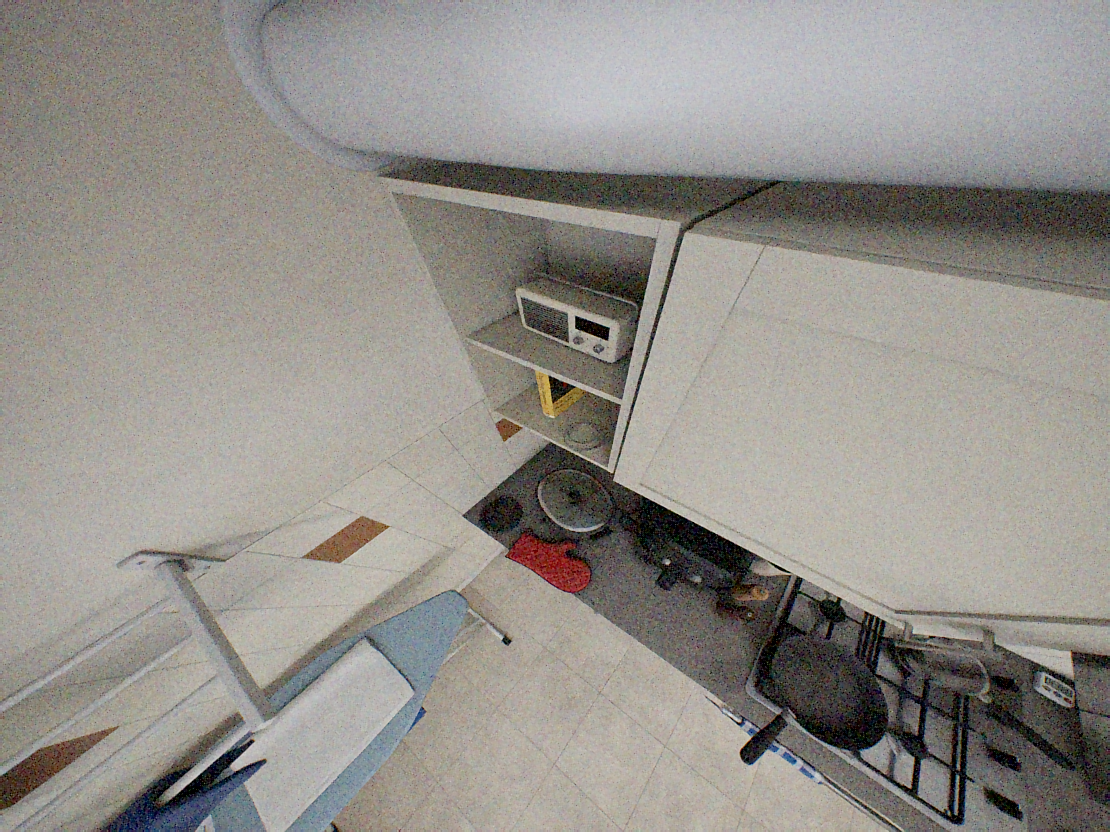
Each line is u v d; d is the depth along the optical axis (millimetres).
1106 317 165
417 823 1224
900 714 826
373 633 993
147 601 527
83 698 545
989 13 137
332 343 501
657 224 268
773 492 458
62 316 304
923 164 190
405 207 446
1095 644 340
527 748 1359
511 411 920
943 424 257
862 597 543
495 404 912
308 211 388
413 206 453
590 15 171
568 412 914
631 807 1244
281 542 661
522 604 1738
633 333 558
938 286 190
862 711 800
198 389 412
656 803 1250
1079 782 746
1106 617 315
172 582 474
